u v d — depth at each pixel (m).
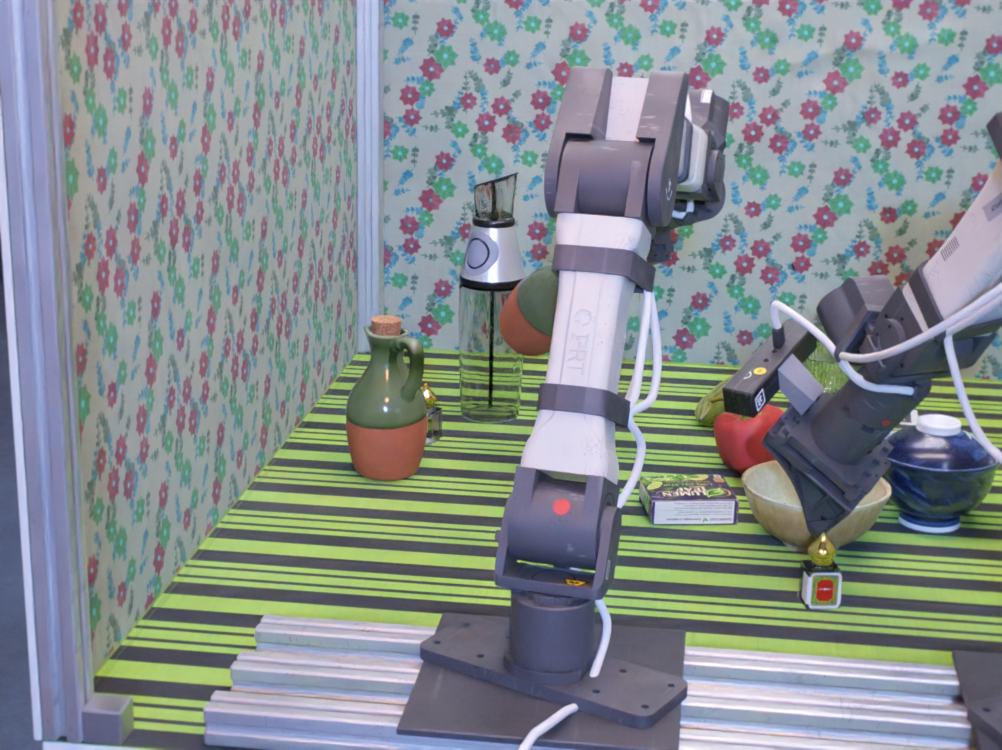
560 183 1.247
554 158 1.252
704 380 2.132
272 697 1.214
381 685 1.248
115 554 1.338
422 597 1.464
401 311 2.232
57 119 1.096
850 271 2.137
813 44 2.065
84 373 1.249
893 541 1.613
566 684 1.208
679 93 1.260
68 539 1.160
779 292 2.157
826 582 1.450
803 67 2.074
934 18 2.037
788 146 2.103
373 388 1.716
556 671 1.208
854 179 2.104
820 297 2.151
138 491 1.385
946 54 2.047
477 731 1.159
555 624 1.198
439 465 1.799
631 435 1.911
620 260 1.225
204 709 1.197
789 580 1.516
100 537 1.302
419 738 1.179
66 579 1.168
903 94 2.067
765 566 1.547
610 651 1.285
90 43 1.225
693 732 1.176
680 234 2.153
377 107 2.129
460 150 2.161
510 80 2.127
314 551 1.561
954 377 1.290
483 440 1.884
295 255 1.863
